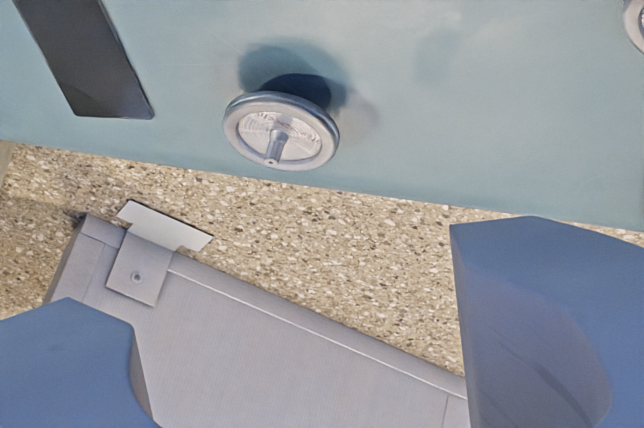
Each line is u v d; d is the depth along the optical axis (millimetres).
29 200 1920
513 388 172
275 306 1980
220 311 1941
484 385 180
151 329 1882
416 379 2035
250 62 398
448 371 2063
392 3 366
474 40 371
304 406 1934
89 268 1880
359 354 2011
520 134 400
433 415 2021
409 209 1743
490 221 196
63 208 1918
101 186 1852
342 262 1879
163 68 409
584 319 150
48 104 436
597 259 169
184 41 397
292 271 1926
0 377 162
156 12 389
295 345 1970
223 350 1917
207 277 1952
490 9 360
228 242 1900
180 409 1850
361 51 384
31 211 1943
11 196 1921
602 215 425
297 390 1940
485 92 388
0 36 413
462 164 417
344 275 1906
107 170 1817
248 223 1850
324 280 1928
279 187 1765
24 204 1931
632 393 134
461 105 395
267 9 378
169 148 442
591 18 355
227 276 1967
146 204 1865
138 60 409
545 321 159
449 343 1997
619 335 145
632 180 406
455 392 2052
